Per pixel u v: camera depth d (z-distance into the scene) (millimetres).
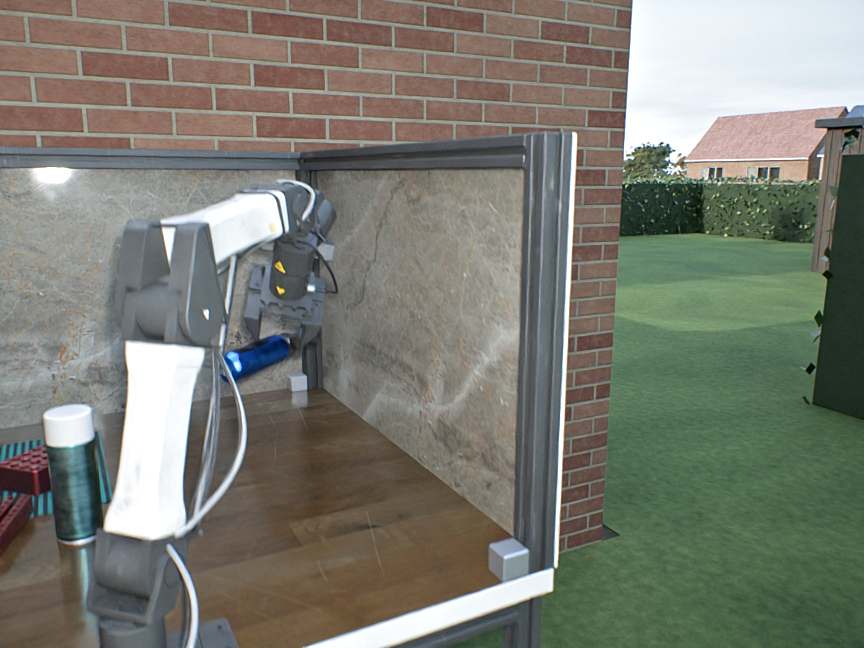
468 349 1073
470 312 1057
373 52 1964
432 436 1209
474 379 1065
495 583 893
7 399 1421
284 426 1445
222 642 762
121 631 690
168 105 1748
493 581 898
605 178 2425
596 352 2554
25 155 1333
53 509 983
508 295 963
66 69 1634
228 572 915
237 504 1103
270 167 1549
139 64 1701
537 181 817
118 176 1443
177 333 706
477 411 1066
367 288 1403
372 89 1982
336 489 1157
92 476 983
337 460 1275
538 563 914
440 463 1192
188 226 712
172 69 1737
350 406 1553
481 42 2111
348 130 1972
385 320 1339
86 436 969
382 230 1312
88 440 973
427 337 1191
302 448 1330
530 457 883
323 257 987
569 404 2540
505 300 971
